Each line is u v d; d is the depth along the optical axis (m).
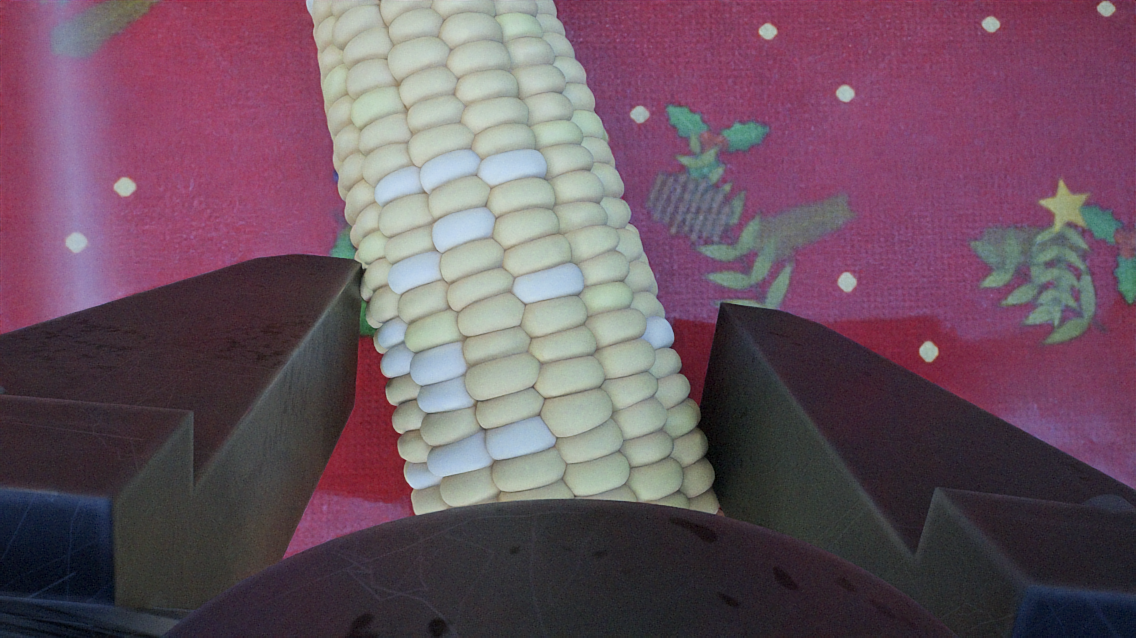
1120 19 0.168
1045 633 0.055
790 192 0.162
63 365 0.082
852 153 0.163
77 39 0.157
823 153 0.163
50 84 0.157
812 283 0.161
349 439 0.154
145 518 0.055
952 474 0.085
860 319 0.161
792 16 0.164
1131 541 0.062
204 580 0.069
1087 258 0.164
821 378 0.107
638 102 0.162
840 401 0.100
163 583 0.060
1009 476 0.086
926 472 0.084
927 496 0.079
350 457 0.155
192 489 0.064
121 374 0.082
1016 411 0.162
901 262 0.162
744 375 0.119
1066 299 0.164
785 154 0.163
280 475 0.092
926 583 0.066
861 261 0.162
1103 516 0.066
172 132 0.156
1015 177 0.165
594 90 0.162
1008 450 0.093
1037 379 0.162
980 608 0.059
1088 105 0.166
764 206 0.162
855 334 0.161
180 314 0.099
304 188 0.158
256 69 0.159
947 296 0.162
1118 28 0.168
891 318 0.162
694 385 0.159
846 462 0.084
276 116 0.158
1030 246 0.164
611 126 0.161
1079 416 0.162
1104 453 0.162
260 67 0.159
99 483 0.051
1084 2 0.168
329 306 0.108
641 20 0.163
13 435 0.055
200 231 0.156
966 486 0.083
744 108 0.163
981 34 0.166
